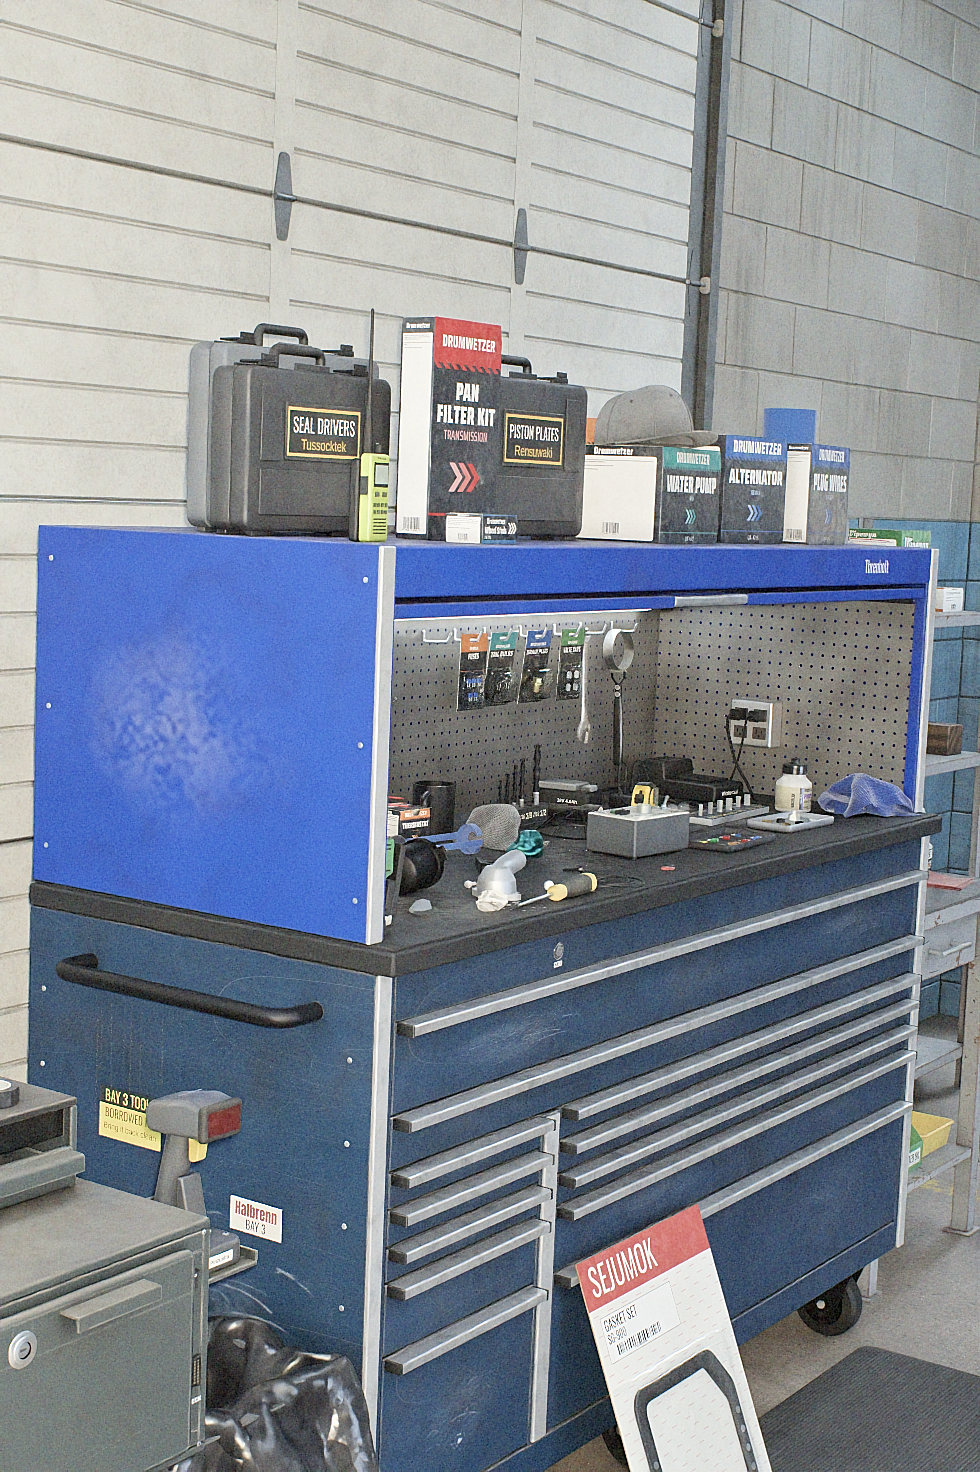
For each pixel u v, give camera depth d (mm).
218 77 4038
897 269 6703
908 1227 5298
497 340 3344
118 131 3840
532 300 4967
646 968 3590
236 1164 3148
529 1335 3396
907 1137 4578
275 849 3062
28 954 3857
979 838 6501
